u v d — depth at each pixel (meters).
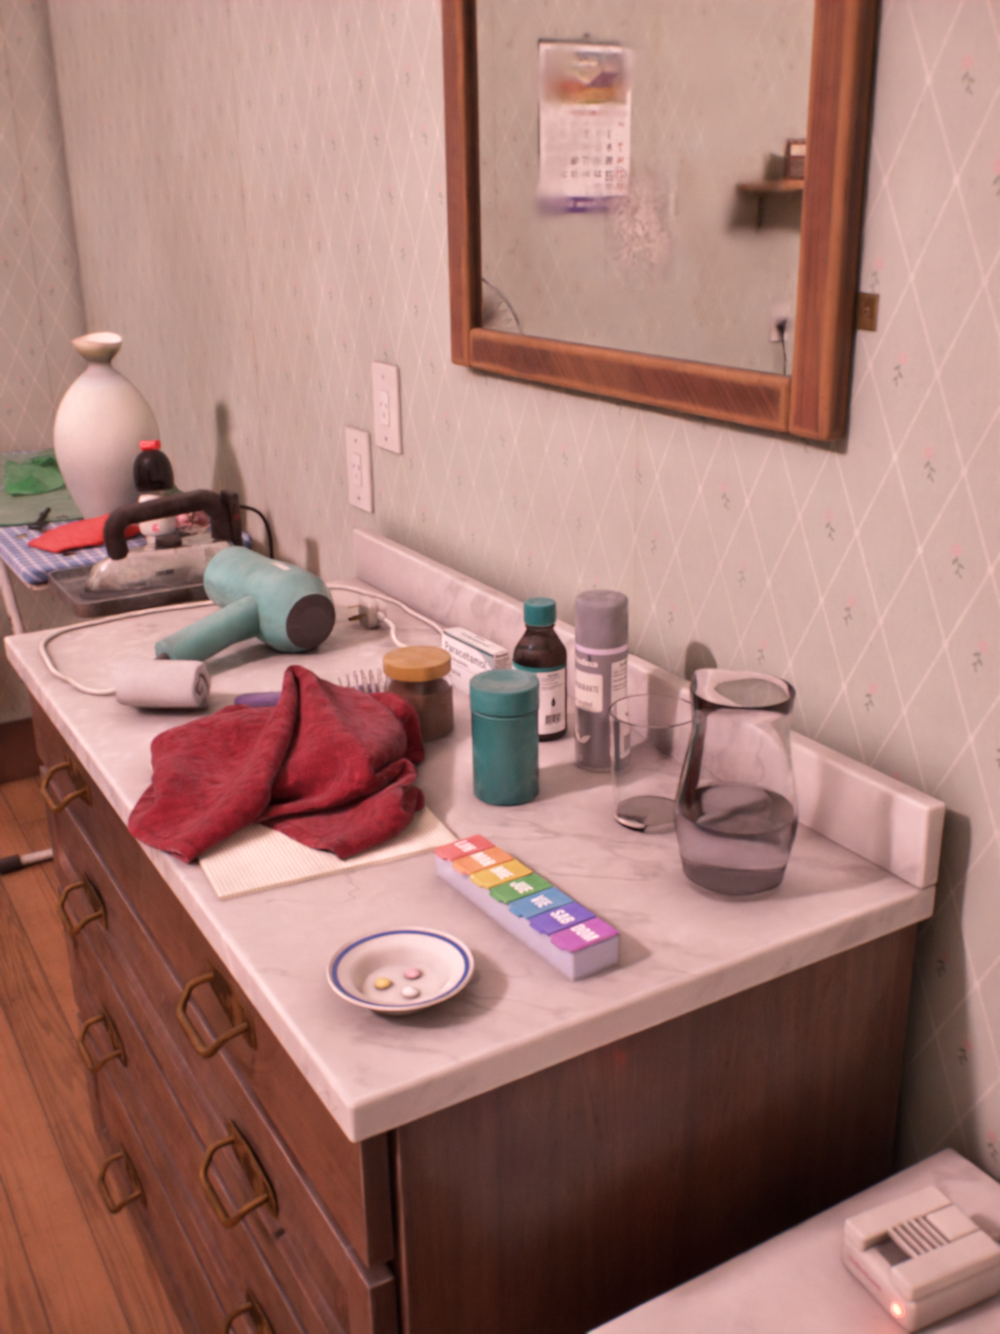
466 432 1.577
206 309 2.314
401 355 1.688
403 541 1.789
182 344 2.471
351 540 1.945
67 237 3.011
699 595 1.242
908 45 0.917
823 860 1.050
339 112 1.711
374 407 1.774
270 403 2.129
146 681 1.340
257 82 1.926
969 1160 1.072
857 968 1.016
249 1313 1.192
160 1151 1.447
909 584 1.011
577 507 1.396
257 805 1.096
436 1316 0.890
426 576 1.648
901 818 1.005
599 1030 0.868
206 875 1.045
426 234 1.570
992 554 0.937
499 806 1.153
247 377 2.199
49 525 2.170
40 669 1.508
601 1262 0.962
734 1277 0.930
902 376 0.978
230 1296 1.260
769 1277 0.930
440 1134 0.843
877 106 0.951
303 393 1.999
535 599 1.266
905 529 1.004
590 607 1.164
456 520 1.642
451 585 1.592
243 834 1.102
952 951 1.045
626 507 1.318
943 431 0.954
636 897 1.001
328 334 1.876
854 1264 0.922
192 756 1.176
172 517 2.036
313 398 1.968
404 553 1.696
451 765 1.237
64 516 2.205
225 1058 1.097
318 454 1.993
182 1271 1.467
